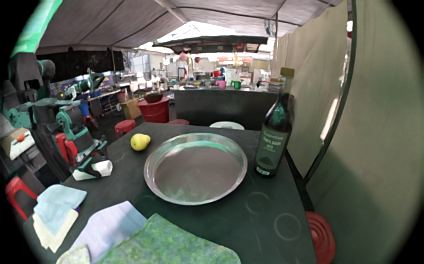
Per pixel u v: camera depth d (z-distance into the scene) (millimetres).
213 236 182
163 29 3064
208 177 313
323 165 785
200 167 347
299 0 1113
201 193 267
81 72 2119
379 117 315
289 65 1505
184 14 2708
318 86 899
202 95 1487
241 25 2769
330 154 716
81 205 183
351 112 521
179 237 169
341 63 562
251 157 391
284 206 228
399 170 181
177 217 213
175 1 1925
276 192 264
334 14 459
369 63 324
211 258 129
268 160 274
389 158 245
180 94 1521
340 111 642
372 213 265
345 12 355
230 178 309
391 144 242
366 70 357
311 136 1027
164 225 187
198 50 3101
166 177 307
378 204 249
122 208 200
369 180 340
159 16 2339
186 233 179
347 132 554
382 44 201
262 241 168
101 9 1094
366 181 358
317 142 927
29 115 102
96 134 2039
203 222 207
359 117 452
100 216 164
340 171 582
